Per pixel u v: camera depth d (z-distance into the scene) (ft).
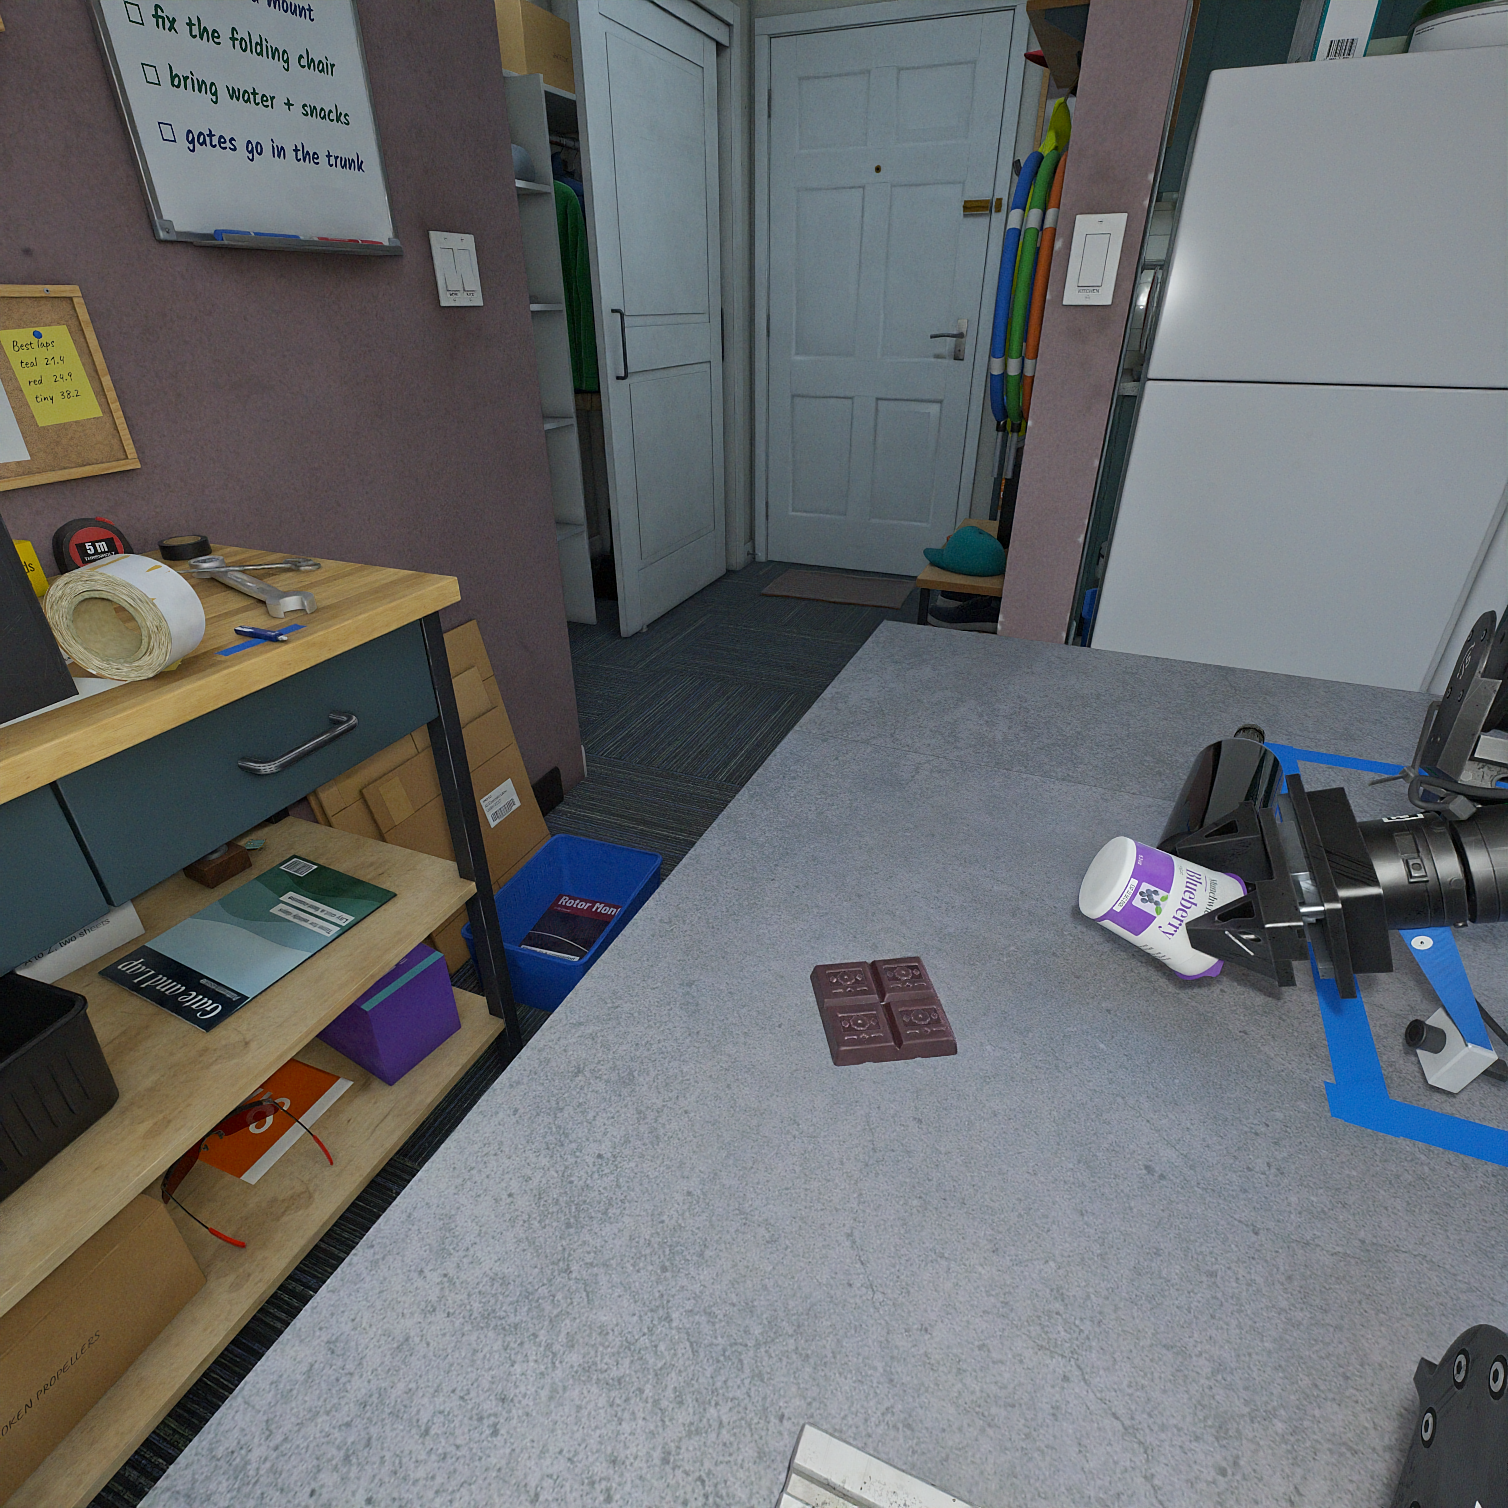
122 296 3.378
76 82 3.109
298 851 4.054
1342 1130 1.613
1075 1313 1.324
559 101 9.360
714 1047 1.797
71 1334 2.660
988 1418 1.200
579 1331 1.303
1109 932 2.119
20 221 3.030
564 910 5.740
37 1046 2.463
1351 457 4.065
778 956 2.045
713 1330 1.304
